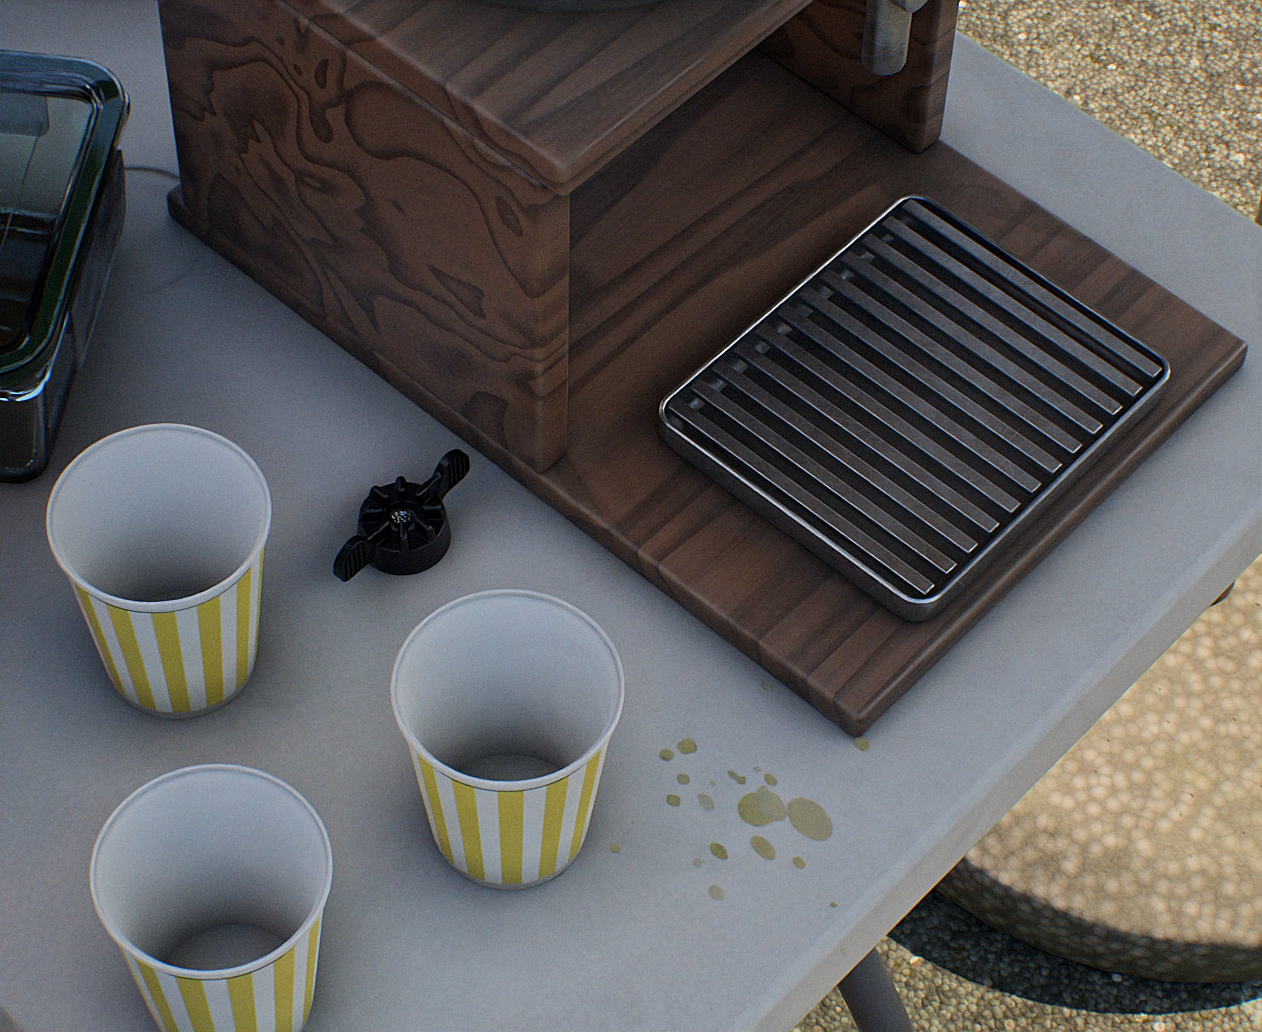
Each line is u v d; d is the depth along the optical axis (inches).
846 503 44.74
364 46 41.65
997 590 44.74
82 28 51.42
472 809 40.23
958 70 51.33
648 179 49.02
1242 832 73.14
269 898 41.04
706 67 41.42
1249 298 48.65
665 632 44.77
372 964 41.57
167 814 39.64
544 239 41.61
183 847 40.23
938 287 47.04
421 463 46.40
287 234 46.52
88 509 42.64
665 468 45.76
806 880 42.47
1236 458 46.83
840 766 43.54
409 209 43.48
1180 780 73.86
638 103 40.74
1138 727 74.63
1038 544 45.16
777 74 50.40
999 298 46.94
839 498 44.79
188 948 41.41
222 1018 39.04
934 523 44.50
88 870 42.28
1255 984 74.36
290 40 42.94
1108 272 48.15
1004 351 47.04
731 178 49.08
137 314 47.92
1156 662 75.62
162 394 47.03
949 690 44.31
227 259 48.46
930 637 44.16
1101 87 91.30
